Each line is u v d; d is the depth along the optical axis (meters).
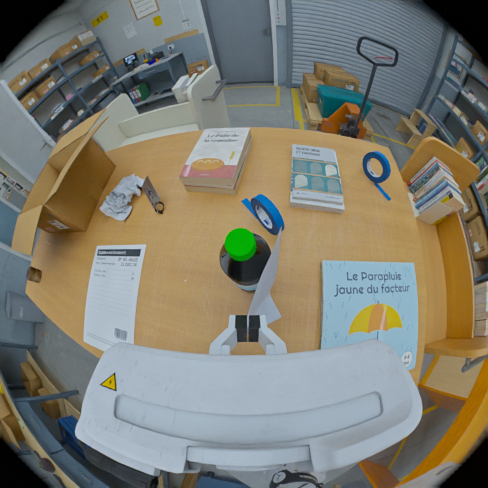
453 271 0.352
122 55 1.412
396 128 1.624
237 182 0.420
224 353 0.105
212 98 0.555
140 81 2.077
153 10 0.715
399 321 0.269
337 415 0.056
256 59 1.927
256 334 0.131
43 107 0.864
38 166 1.058
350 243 0.358
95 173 0.472
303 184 0.386
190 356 0.094
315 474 0.185
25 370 0.690
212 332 0.331
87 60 0.957
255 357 0.095
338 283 0.317
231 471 0.269
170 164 0.508
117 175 0.542
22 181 1.984
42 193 0.456
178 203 0.446
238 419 0.061
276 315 0.328
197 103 0.545
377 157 0.341
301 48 1.434
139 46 1.345
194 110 0.550
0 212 1.133
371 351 0.085
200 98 0.555
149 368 0.082
